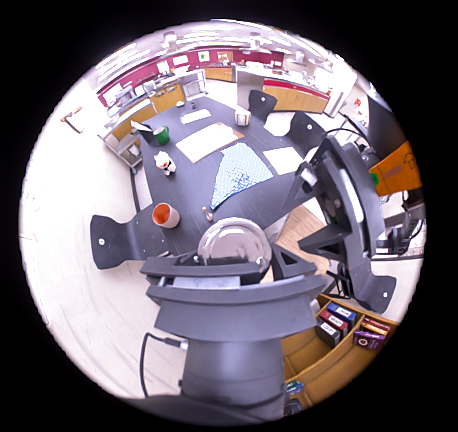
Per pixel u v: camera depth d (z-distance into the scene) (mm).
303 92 955
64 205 234
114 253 536
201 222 428
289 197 89
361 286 390
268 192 435
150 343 384
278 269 87
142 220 768
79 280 228
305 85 731
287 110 1573
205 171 472
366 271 411
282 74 1699
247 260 103
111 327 247
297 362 311
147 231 749
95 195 569
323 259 517
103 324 214
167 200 457
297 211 588
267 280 528
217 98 1857
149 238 737
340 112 1952
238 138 504
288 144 834
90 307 208
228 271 61
